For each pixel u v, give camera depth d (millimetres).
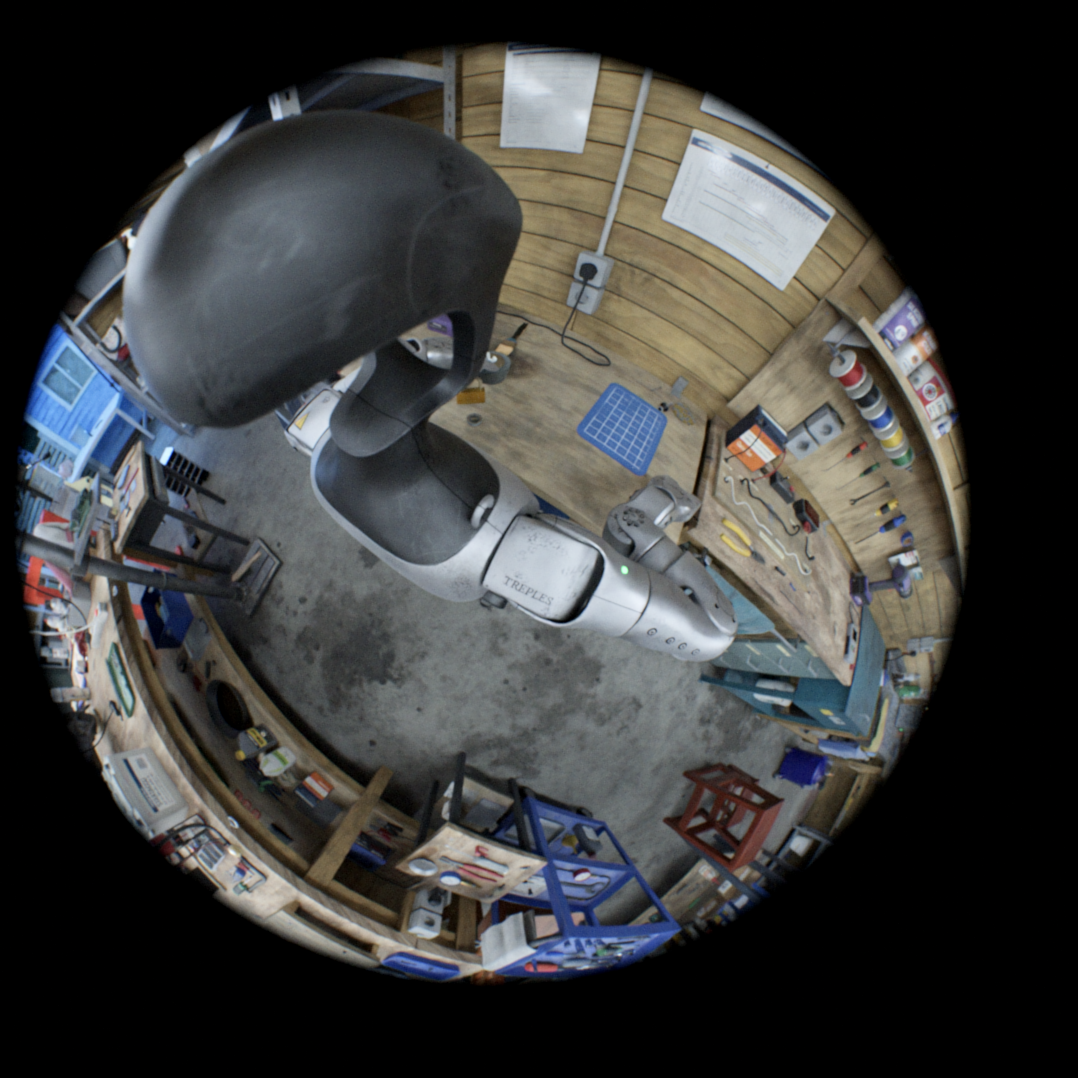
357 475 139
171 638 630
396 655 1102
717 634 167
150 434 1449
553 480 466
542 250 479
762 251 174
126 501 465
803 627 342
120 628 277
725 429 533
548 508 1115
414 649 1118
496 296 73
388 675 1063
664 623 164
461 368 110
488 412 516
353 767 849
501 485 186
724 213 164
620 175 206
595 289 472
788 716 660
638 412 541
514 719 1014
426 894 230
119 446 1285
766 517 428
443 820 764
